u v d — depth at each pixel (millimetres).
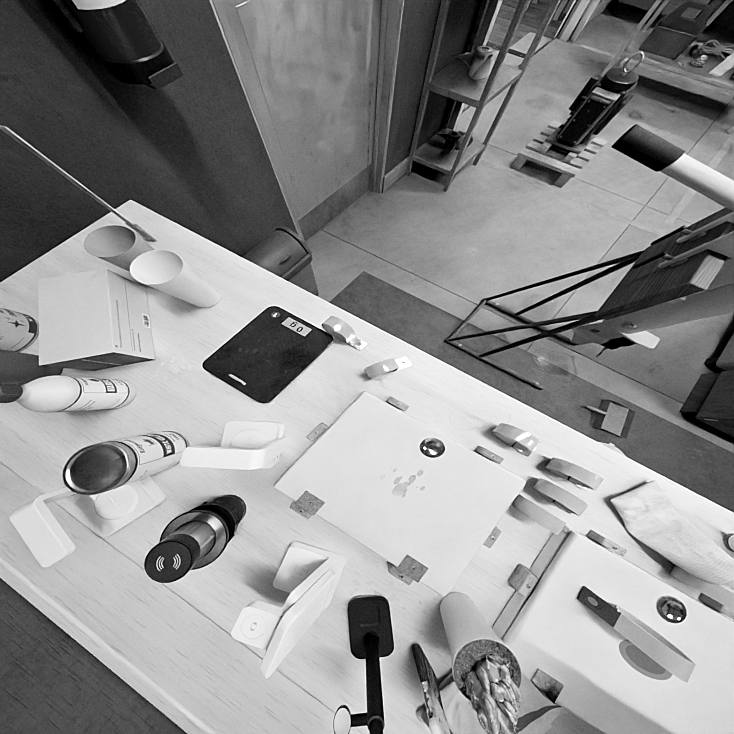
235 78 655
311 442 374
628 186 1658
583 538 319
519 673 246
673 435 1227
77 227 634
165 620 289
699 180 398
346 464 338
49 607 253
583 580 306
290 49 747
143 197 691
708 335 1374
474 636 257
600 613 282
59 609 253
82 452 276
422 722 287
